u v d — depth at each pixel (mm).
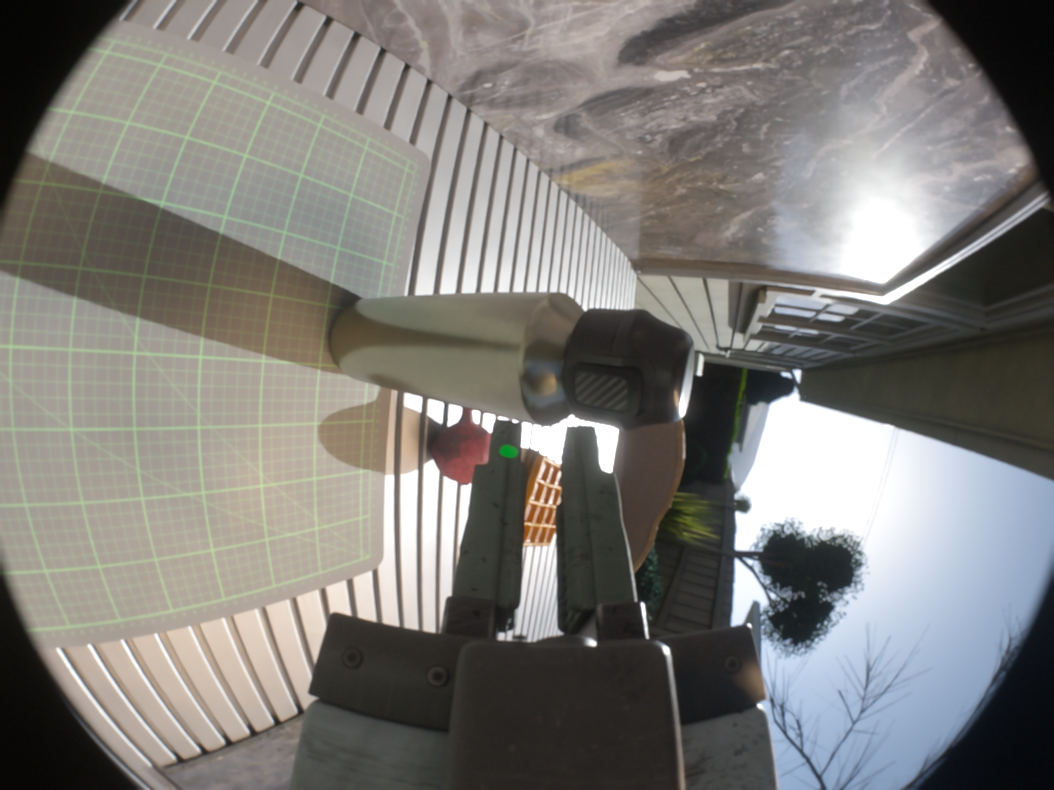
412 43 217
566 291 612
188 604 155
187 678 142
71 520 83
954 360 918
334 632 53
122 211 99
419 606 403
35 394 64
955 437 878
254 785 140
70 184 58
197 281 160
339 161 228
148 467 141
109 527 109
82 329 93
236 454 201
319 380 258
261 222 190
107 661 79
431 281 348
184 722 116
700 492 7177
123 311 117
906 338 1134
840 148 234
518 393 159
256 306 202
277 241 204
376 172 260
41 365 68
